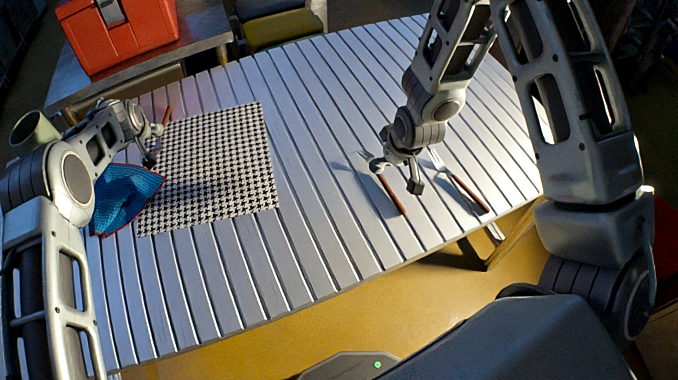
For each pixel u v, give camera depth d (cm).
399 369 20.6
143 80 108.4
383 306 146.4
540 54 25.9
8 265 22.5
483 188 80.9
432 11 38.6
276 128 90.7
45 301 20.9
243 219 76.6
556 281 28.2
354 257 72.0
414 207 78.2
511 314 21.1
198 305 65.9
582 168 23.7
